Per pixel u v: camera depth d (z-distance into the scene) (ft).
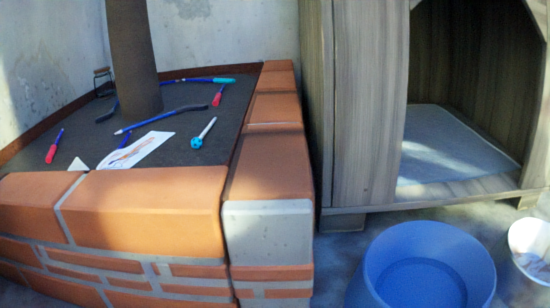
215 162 1.445
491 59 2.103
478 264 1.140
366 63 1.235
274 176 1.044
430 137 2.289
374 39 1.183
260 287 1.036
